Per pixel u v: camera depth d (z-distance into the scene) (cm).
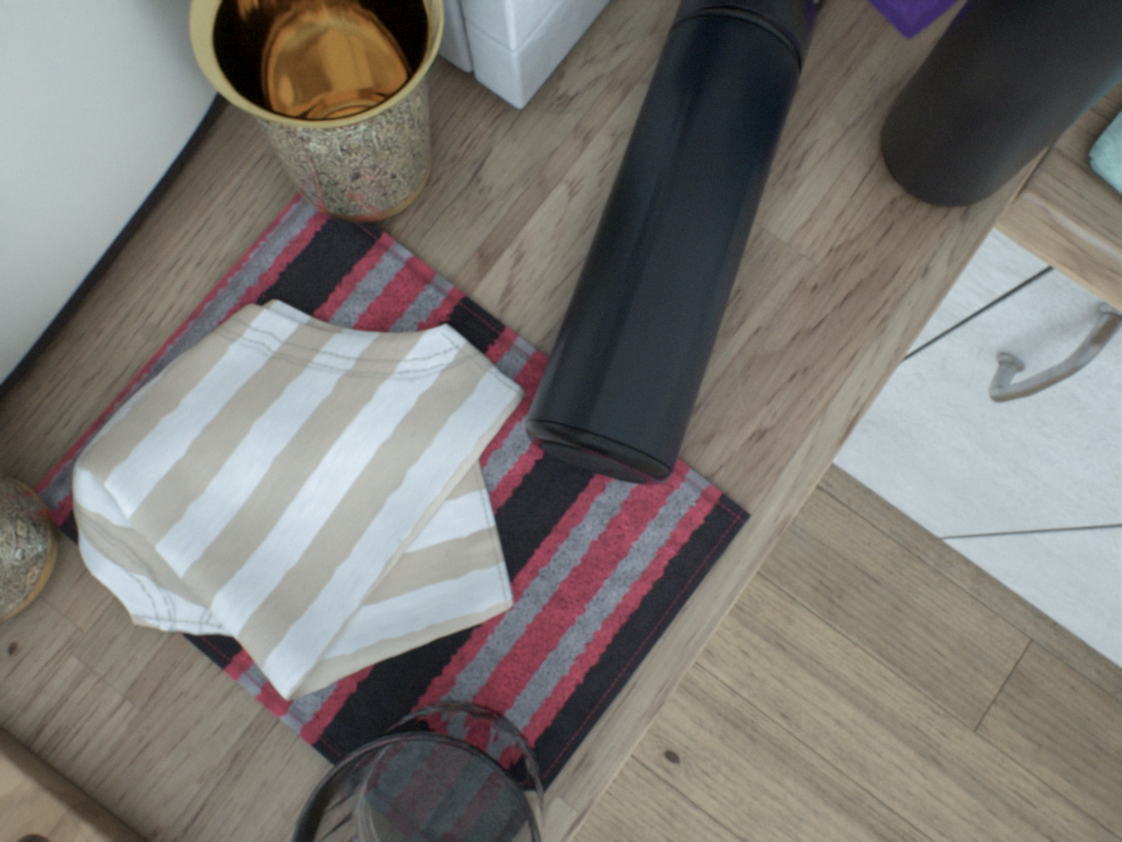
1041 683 125.4
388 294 41.3
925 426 85.3
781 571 128.1
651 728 124.3
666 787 122.9
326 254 41.6
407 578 38.2
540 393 35.8
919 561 128.4
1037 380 55.6
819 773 123.3
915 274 41.9
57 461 40.3
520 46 37.2
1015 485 83.4
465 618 37.9
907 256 42.1
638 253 35.1
